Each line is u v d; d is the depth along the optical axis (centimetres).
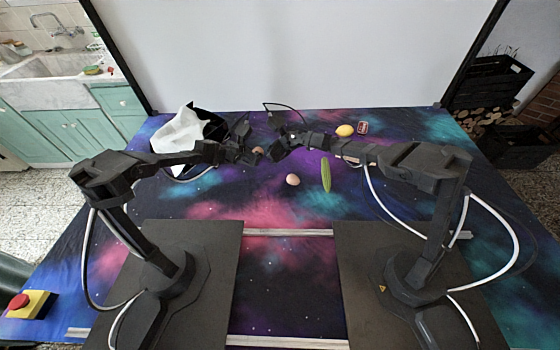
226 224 77.5
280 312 61.1
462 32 94.5
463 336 49.3
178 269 60.2
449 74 108.4
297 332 57.9
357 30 95.5
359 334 54.8
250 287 65.8
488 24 89.5
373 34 96.4
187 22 95.8
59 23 165.5
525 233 71.8
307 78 112.8
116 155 40.9
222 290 63.4
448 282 61.3
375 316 57.1
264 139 111.2
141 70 113.1
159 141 101.9
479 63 169.3
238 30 97.3
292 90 118.3
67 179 209.1
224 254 70.3
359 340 54.1
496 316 57.7
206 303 61.4
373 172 92.6
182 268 60.3
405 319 55.6
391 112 120.1
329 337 56.8
